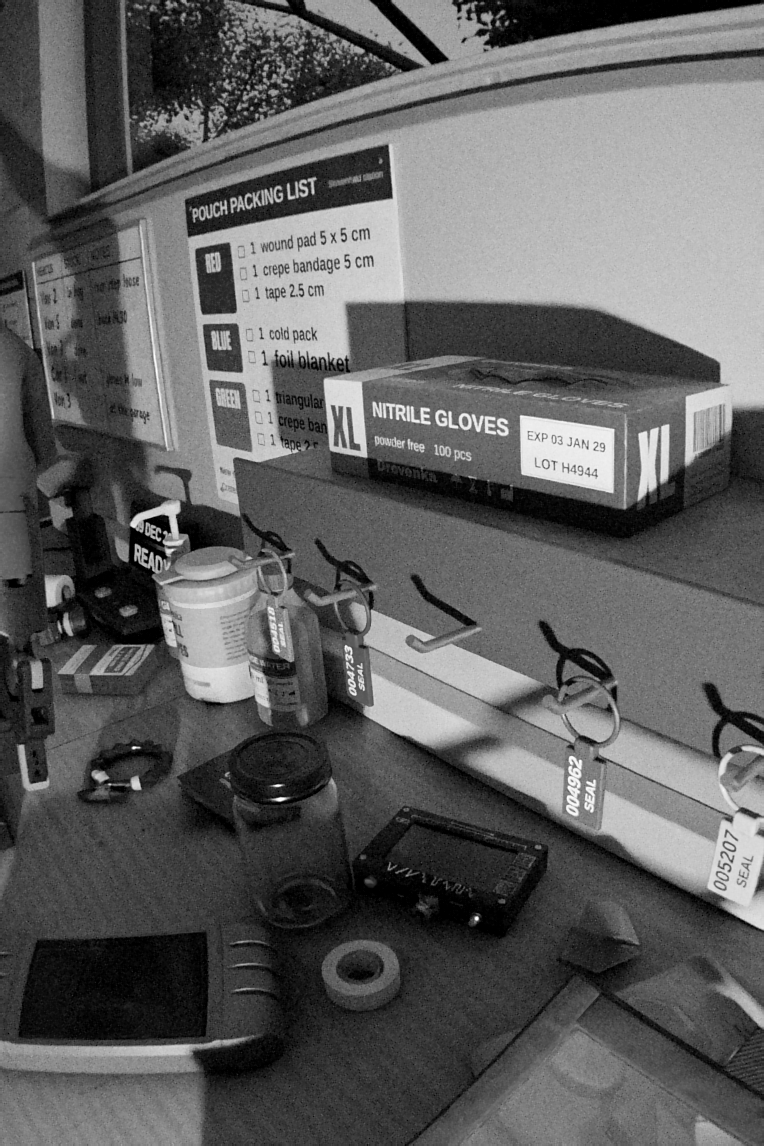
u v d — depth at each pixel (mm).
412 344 719
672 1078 312
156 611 1132
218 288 937
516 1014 516
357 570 524
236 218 863
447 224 638
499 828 711
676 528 421
